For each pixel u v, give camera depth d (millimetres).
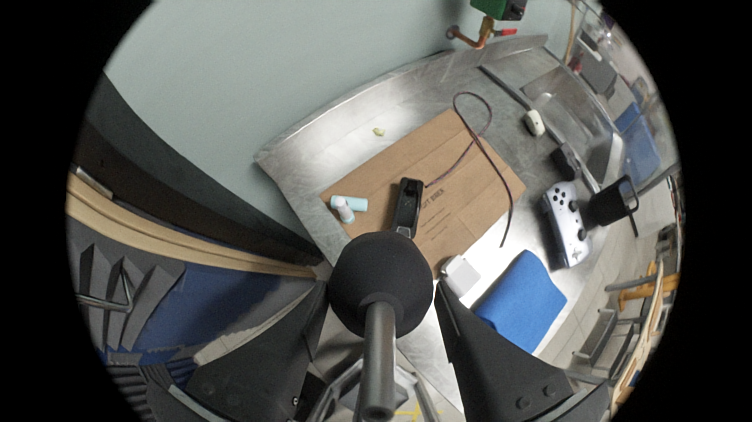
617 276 1007
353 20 222
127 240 102
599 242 326
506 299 276
